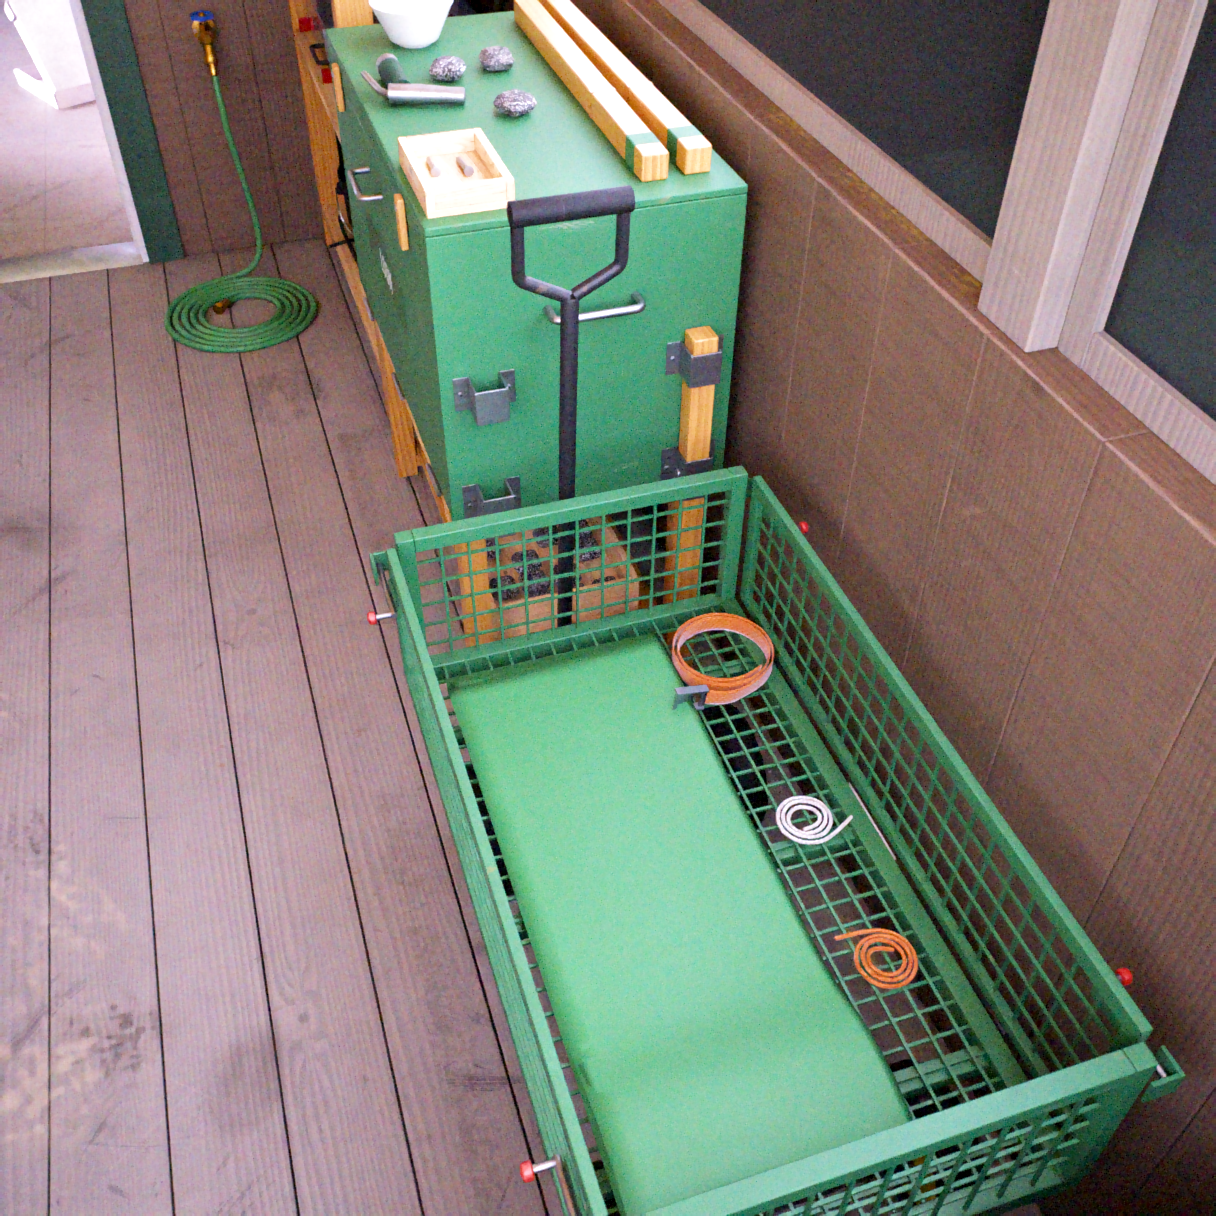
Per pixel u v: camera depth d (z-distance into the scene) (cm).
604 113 164.9
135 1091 155.5
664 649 166.4
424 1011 163.8
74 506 243.6
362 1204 145.5
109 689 206.9
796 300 157.5
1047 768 124.7
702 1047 123.6
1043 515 116.3
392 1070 160.7
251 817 187.4
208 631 217.5
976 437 124.4
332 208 316.3
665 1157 114.3
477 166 156.8
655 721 157.2
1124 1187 127.3
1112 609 109.4
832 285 147.2
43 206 343.4
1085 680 115.4
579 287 138.0
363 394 274.1
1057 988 131.8
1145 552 103.6
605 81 172.0
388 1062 158.6
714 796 148.9
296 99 305.3
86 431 262.7
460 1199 146.0
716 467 185.2
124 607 221.9
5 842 183.6
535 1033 103.4
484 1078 157.0
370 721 202.0
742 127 162.1
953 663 138.5
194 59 292.1
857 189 143.0
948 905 152.3
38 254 322.0
